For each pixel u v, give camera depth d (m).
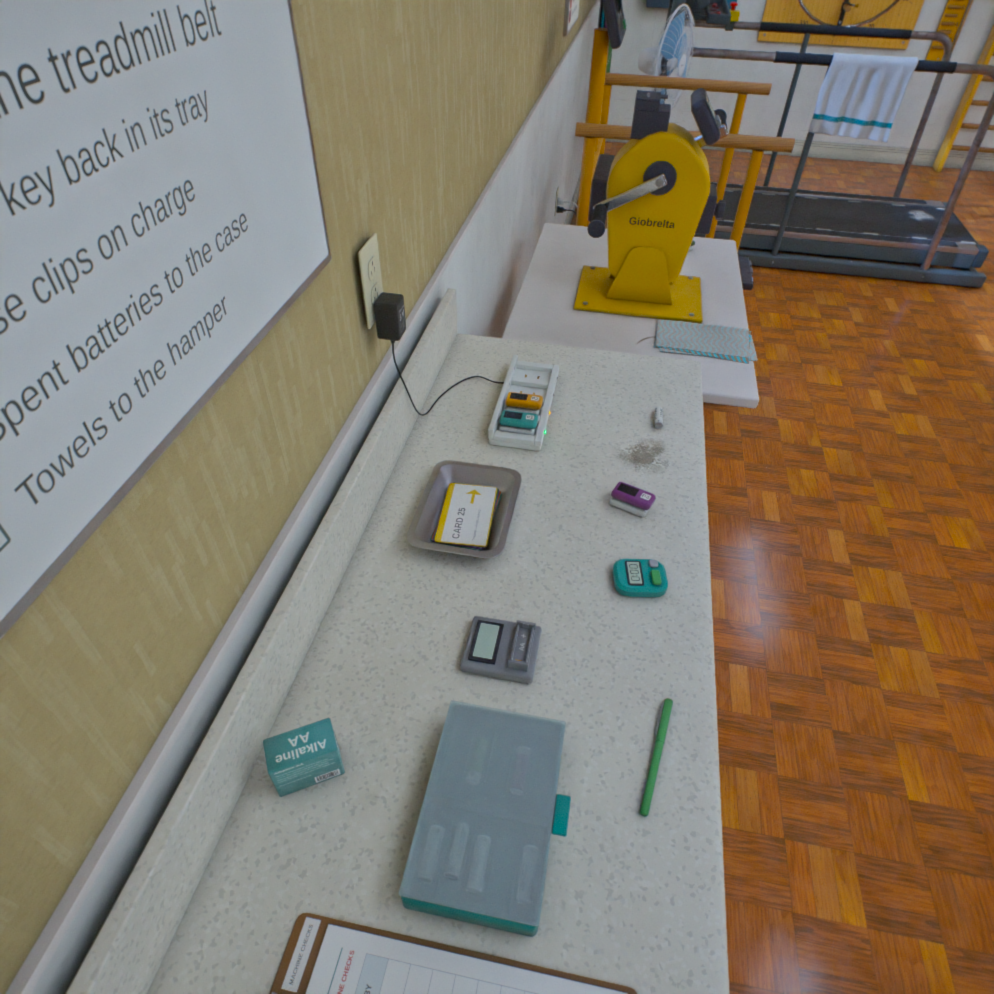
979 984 1.358
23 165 0.384
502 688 0.812
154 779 0.613
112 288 0.465
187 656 0.653
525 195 2.288
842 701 1.813
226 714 0.673
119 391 0.486
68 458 0.448
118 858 0.577
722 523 2.292
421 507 0.992
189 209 0.534
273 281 0.681
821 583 2.109
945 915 1.447
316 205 0.751
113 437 0.487
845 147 5.106
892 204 4.023
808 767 1.678
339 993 0.587
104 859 0.554
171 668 0.629
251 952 0.613
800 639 1.955
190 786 0.621
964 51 4.601
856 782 1.653
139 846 0.605
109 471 0.488
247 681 0.700
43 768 0.487
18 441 0.407
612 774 0.738
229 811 0.693
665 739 0.769
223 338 0.608
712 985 0.601
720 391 1.542
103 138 0.438
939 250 3.583
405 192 1.088
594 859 0.675
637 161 1.599
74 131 0.415
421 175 1.158
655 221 1.684
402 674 0.823
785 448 2.593
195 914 0.634
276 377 0.749
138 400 0.508
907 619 2.014
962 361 3.077
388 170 0.999
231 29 0.554
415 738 0.764
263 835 0.686
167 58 0.486
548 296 1.860
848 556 2.194
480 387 1.272
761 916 1.439
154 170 0.489
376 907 0.641
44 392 0.421
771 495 2.399
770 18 4.660
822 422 2.719
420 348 1.179
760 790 1.634
